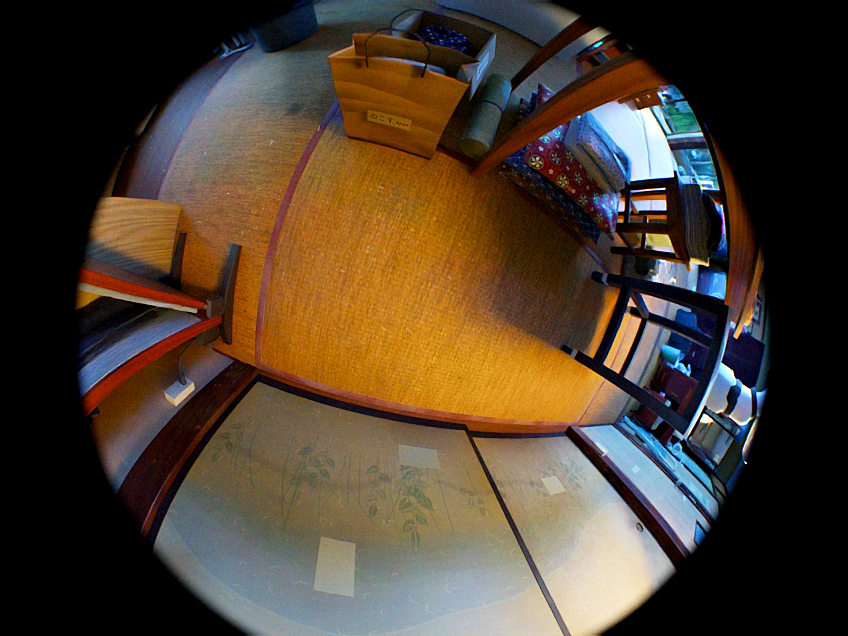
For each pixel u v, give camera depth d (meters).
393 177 0.466
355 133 0.371
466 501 0.424
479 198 0.521
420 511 0.366
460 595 0.164
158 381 0.238
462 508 0.399
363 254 0.523
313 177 0.423
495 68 0.324
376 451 0.510
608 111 0.378
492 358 0.702
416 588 0.175
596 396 0.972
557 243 0.605
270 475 0.297
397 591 0.162
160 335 0.201
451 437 0.679
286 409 0.502
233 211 0.390
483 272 0.596
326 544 0.217
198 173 0.281
